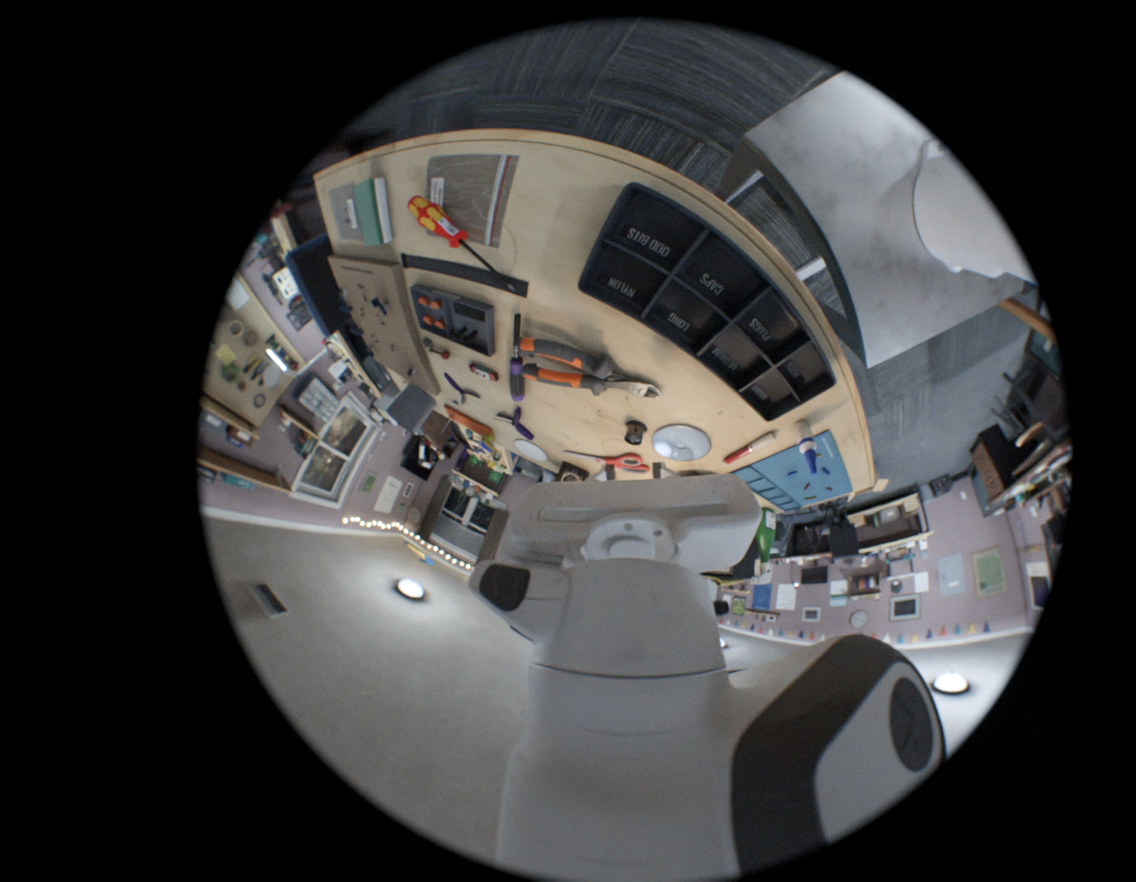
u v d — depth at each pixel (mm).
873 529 1643
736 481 154
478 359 250
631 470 457
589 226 95
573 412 330
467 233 79
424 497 2430
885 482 989
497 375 277
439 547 2299
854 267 84
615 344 204
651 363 217
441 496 2581
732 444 304
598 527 115
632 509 142
